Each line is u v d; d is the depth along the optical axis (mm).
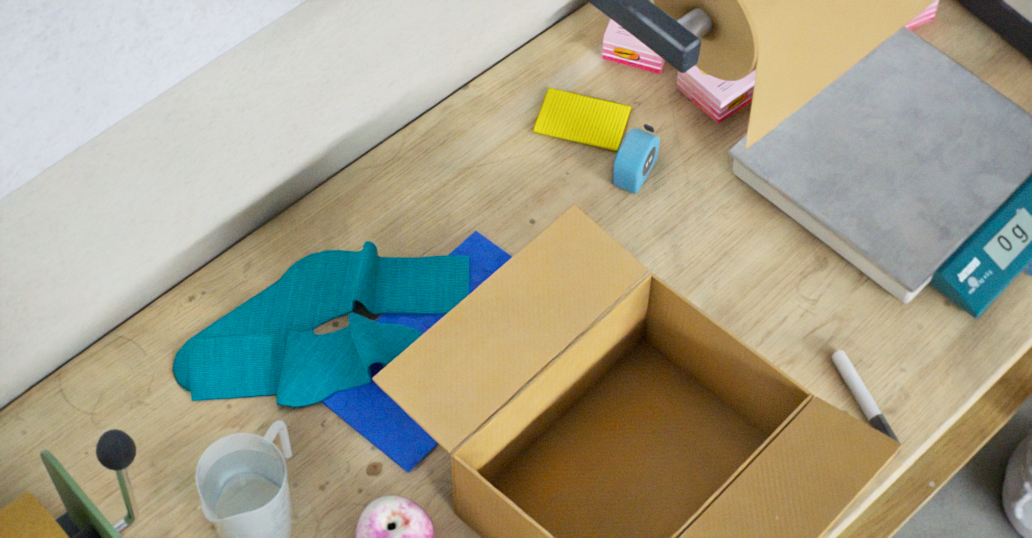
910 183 1917
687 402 1805
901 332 1860
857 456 1598
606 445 1776
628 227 1947
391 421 1794
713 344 1744
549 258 1746
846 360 1820
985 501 2725
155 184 1763
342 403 1807
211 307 1885
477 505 1665
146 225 1797
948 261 1867
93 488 1751
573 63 2095
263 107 1815
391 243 1936
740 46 1409
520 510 1593
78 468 1765
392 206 1967
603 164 2001
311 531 1723
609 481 1751
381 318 1871
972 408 2579
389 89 1968
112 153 1679
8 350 1757
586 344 1723
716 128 2033
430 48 1974
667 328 1795
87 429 1793
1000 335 1856
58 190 1654
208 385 1819
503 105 2055
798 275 1906
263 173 1894
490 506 1639
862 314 1874
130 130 1677
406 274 1905
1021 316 1870
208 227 1884
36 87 1538
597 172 1994
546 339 1700
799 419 1645
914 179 1921
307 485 1754
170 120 1714
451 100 2061
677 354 1815
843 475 1586
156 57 1636
